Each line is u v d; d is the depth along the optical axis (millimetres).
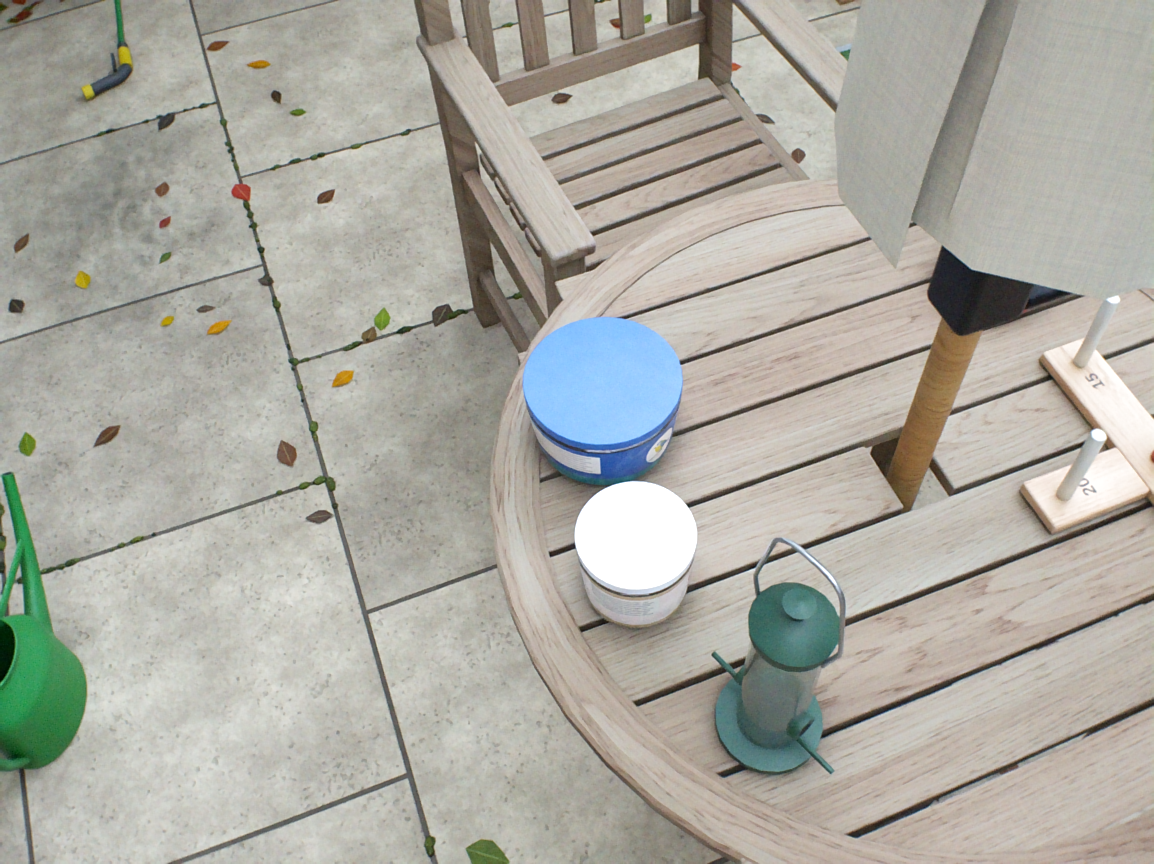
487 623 1881
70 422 2165
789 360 1273
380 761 1751
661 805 986
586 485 1184
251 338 2274
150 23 2932
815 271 1352
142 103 2734
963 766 996
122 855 1679
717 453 1202
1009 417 1216
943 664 1053
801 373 1262
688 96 1983
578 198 1842
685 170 1891
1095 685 1035
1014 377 1247
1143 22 588
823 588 1104
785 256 1369
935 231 760
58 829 1704
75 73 2821
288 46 2844
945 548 1125
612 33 2825
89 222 2493
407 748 1762
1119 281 734
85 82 2796
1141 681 1035
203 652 1871
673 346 1292
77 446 2131
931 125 683
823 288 1336
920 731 1016
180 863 1670
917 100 689
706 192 1853
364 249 2411
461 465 2072
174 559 1978
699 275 1356
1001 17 630
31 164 2620
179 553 1985
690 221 1408
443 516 2008
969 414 1220
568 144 1921
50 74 2825
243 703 1816
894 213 750
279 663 1854
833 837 963
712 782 994
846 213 1408
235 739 1781
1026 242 724
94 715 1813
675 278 1355
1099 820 962
